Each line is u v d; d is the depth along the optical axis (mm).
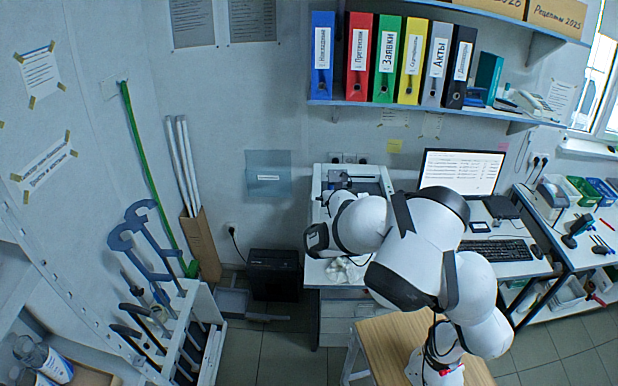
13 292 250
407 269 387
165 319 1166
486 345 507
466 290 384
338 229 573
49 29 550
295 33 1119
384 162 1495
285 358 1510
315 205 1190
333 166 1391
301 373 1438
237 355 1504
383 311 1299
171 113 1329
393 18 828
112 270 966
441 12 1035
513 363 1386
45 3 502
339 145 1441
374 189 1310
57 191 686
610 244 1064
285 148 1454
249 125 1378
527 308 1407
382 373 783
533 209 1314
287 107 1323
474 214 1435
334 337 1468
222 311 1741
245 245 1885
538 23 802
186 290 1340
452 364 670
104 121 906
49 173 647
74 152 756
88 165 836
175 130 1387
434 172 1284
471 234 1311
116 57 916
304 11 1060
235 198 1649
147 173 1180
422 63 919
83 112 783
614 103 1290
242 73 1222
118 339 487
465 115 1319
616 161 1416
